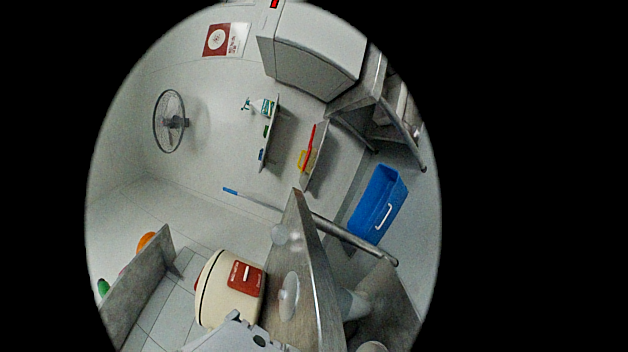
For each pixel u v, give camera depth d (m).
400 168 0.413
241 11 0.318
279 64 0.410
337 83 0.349
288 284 0.170
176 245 0.708
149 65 0.461
